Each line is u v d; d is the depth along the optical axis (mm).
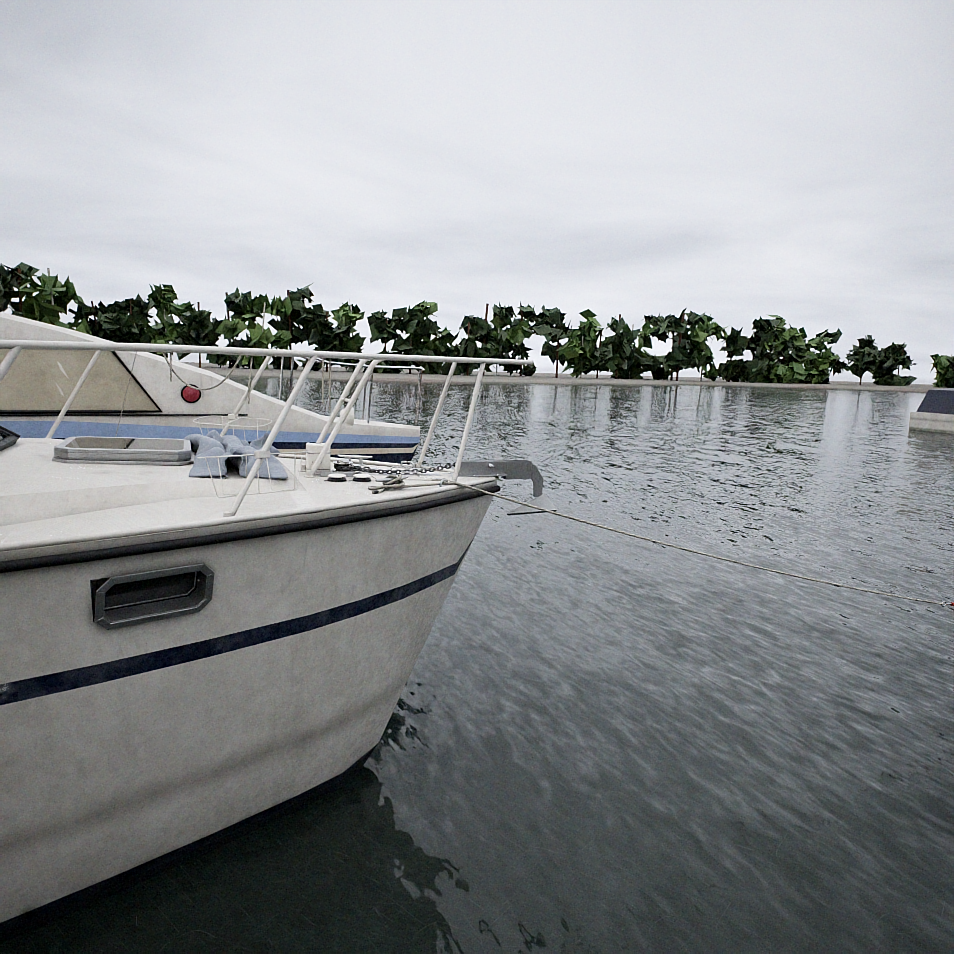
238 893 3332
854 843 3838
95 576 2635
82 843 3059
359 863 3546
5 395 5530
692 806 4096
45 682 2677
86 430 5819
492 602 7439
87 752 2891
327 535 3260
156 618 2821
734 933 3198
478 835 3780
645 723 5021
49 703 2717
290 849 3632
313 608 3362
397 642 4025
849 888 3506
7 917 2999
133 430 6007
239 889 3356
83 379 4782
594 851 3689
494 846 3699
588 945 3100
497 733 4815
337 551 3345
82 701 2791
